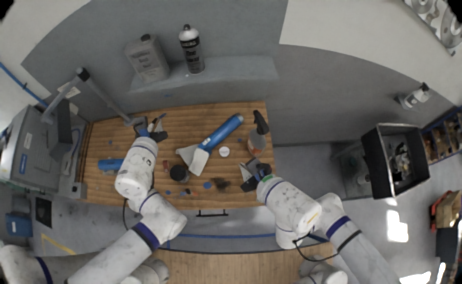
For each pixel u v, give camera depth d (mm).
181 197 745
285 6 378
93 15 288
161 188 759
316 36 492
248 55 599
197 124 869
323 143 1740
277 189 437
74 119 853
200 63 523
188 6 373
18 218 980
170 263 787
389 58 489
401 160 1021
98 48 426
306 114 1104
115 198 738
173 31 457
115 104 721
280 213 400
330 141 1687
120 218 1519
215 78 540
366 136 1057
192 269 778
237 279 755
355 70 637
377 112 1035
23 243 967
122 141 848
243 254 809
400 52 421
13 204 945
